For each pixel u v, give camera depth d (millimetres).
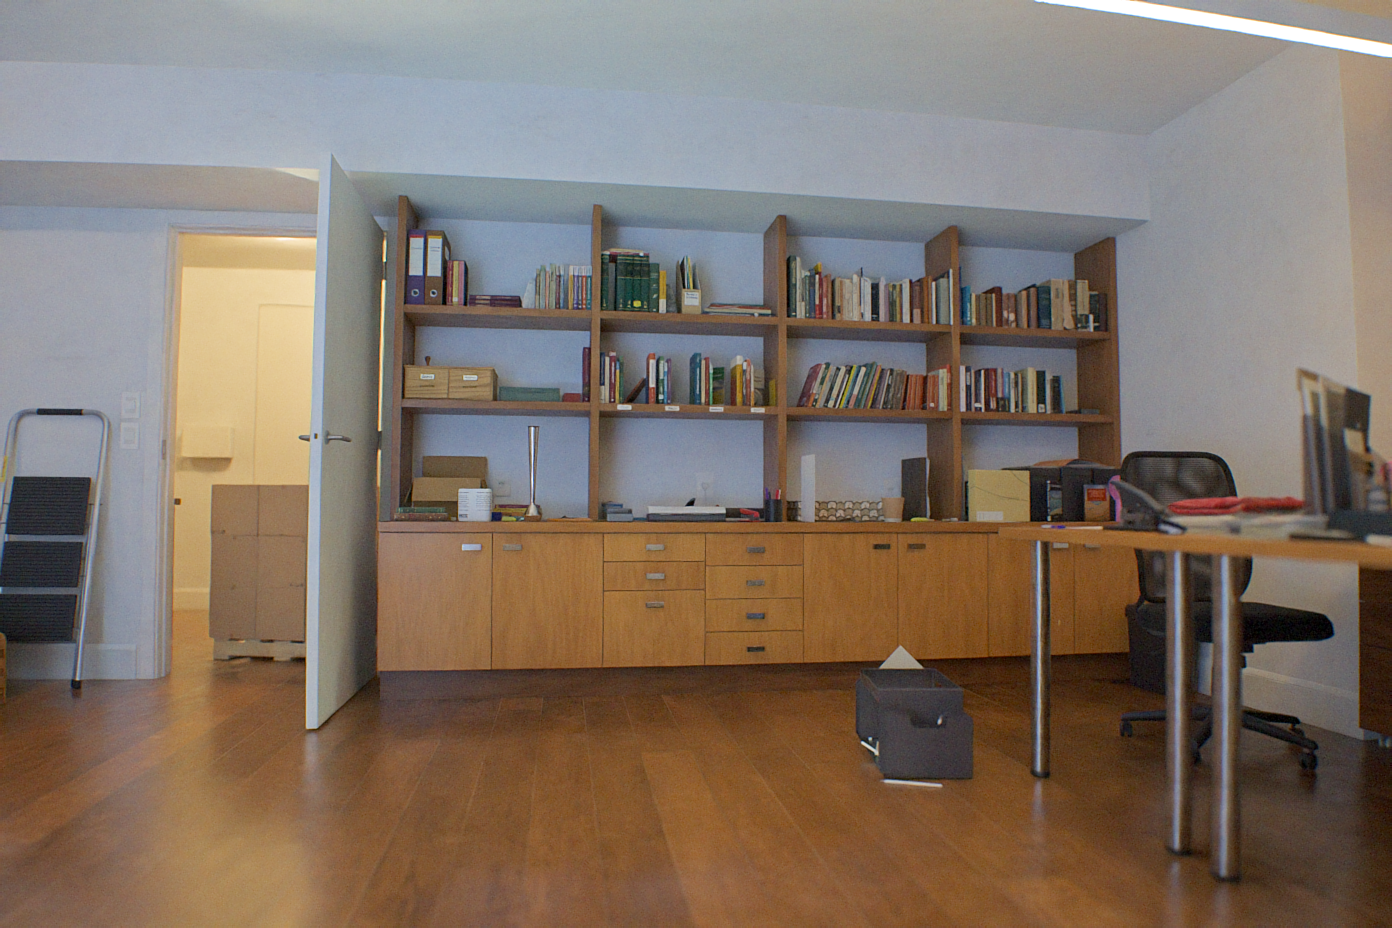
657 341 4258
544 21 3148
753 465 4304
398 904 1711
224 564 4368
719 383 4173
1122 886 1793
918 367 4456
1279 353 3287
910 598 3824
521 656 3562
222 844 1987
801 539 3760
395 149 3540
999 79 3555
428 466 4029
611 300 4232
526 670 3616
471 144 3587
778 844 2050
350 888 1778
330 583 3206
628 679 3678
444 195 3808
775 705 3498
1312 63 3104
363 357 3702
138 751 2711
